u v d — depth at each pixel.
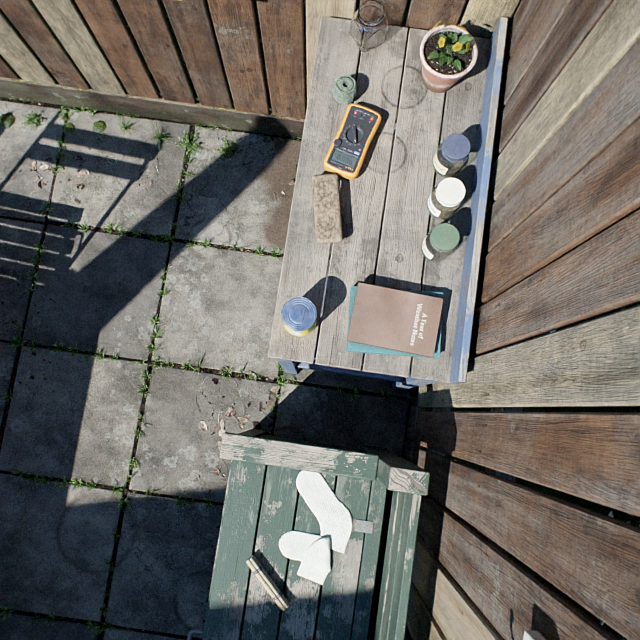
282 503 1.769
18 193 2.352
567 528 0.815
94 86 2.205
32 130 2.385
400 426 2.249
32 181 2.359
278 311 1.490
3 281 2.308
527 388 1.048
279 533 1.758
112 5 1.715
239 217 2.344
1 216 2.345
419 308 1.448
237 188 2.359
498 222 1.401
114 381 2.264
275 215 2.346
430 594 1.528
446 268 1.506
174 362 2.275
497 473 1.214
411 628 1.690
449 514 1.461
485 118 1.496
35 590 2.170
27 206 2.346
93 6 1.732
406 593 1.347
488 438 1.233
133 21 1.776
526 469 0.998
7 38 1.968
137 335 2.286
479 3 1.492
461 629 1.223
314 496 1.767
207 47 1.855
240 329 2.291
